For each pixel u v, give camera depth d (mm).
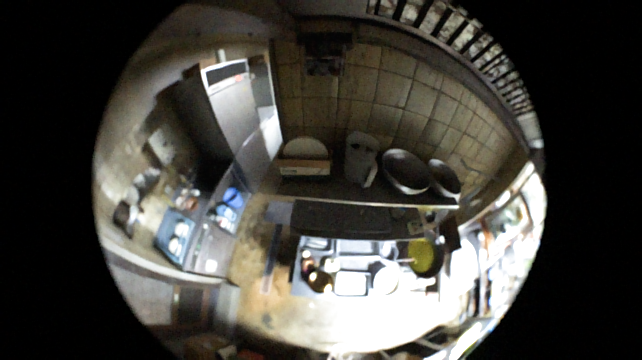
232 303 915
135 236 340
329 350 694
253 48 1673
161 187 785
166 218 779
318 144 333
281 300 1134
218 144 1212
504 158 244
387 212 562
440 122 300
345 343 756
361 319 967
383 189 388
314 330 897
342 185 398
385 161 418
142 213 495
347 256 801
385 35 113
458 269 607
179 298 459
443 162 394
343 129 399
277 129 2562
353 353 633
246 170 1638
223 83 873
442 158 404
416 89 249
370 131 389
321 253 828
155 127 583
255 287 1202
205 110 870
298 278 718
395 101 296
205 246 942
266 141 2172
